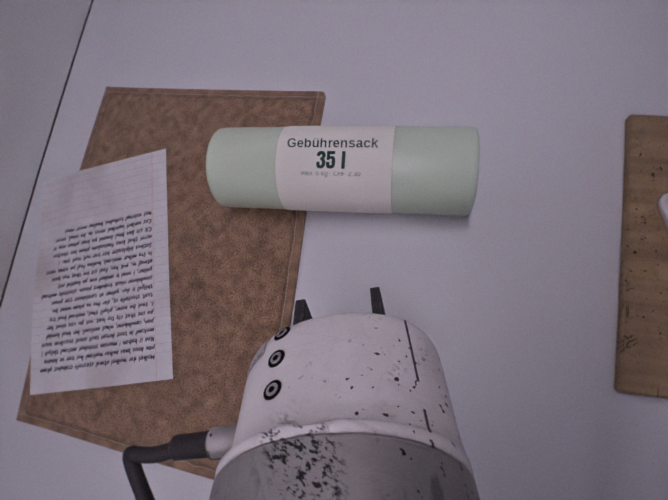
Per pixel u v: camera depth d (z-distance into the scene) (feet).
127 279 1.177
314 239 1.087
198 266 1.135
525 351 0.918
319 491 0.280
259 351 0.497
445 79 1.094
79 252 1.236
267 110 1.185
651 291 0.859
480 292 0.966
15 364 1.228
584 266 0.925
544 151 0.997
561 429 0.871
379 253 1.040
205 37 1.313
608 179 0.950
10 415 1.196
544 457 0.868
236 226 1.132
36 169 1.354
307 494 0.280
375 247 1.045
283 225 1.101
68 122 1.377
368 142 0.879
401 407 0.376
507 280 0.957
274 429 0.331
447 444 0.341
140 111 1.294
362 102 1.136
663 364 0.827
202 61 1.295
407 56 1.133
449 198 0.867
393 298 1.009
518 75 1.050
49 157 1.365
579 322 0.905
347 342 0.438
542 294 0.934
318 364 0.422
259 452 0.322
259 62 1.243
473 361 0.939
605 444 0.847
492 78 1.064
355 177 0.884
